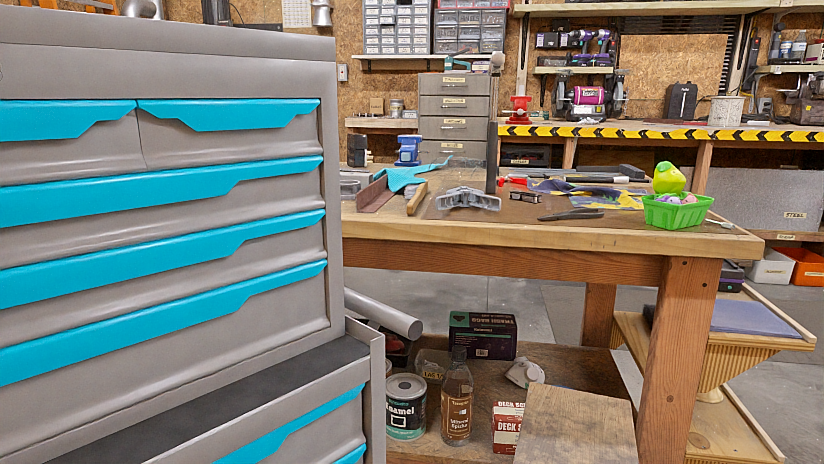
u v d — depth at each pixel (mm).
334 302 607
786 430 1559
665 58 3182
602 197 1119
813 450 1472
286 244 548
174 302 465
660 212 869
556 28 3211
